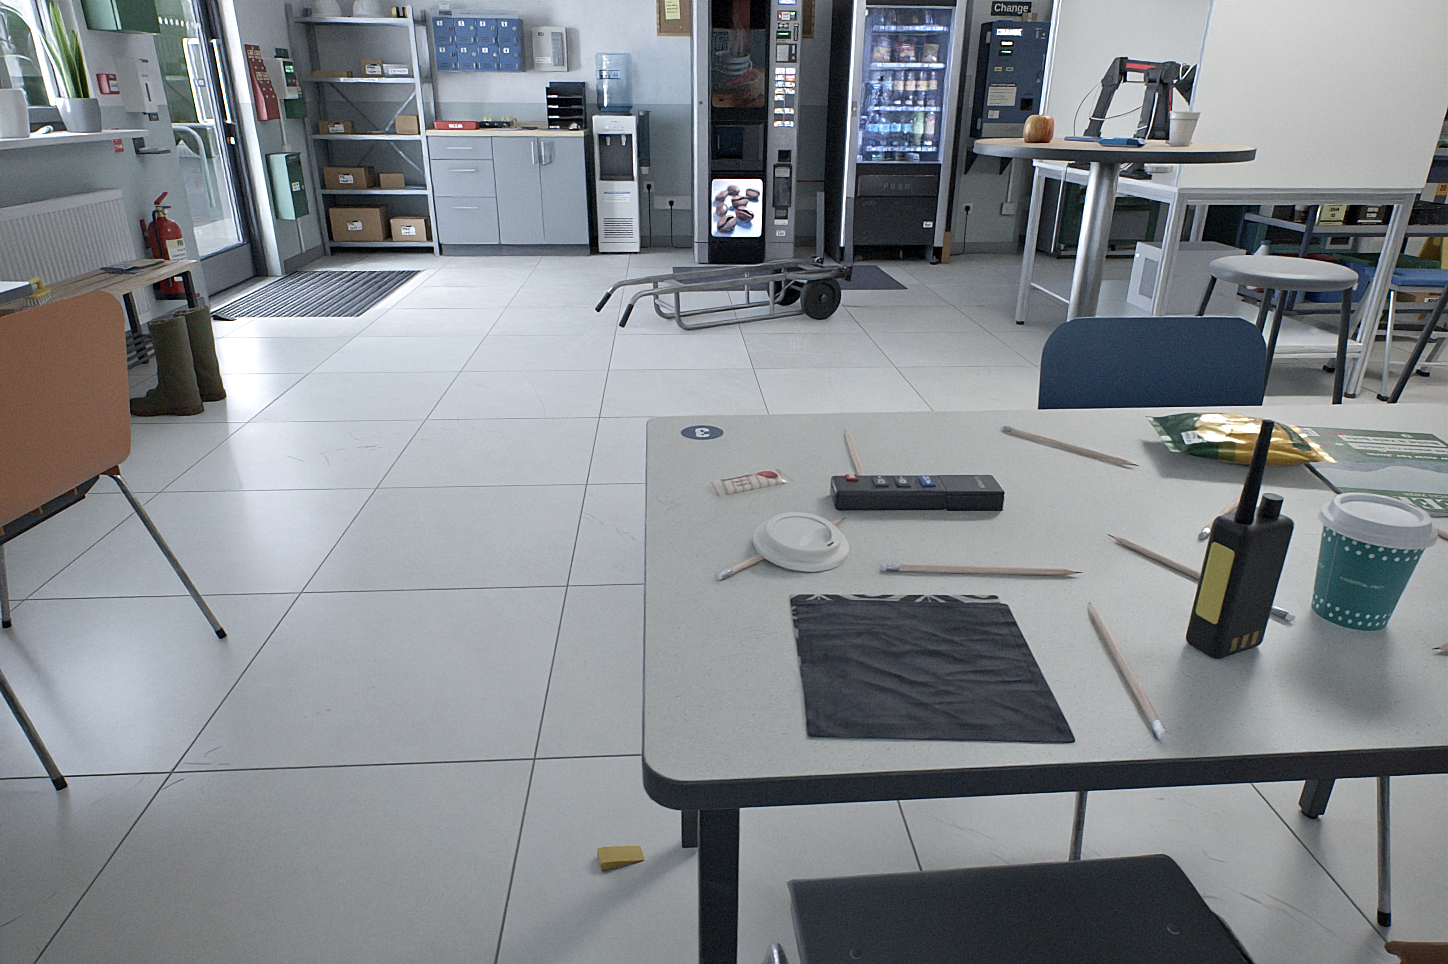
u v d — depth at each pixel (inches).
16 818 62.07
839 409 144.16
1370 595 30.18
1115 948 32.75
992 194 280.65
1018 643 29.82
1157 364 61.71
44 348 62.16
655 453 45.50
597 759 68.08
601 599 89.53
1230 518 28.04
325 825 61.74
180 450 125.44
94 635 82.89
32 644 81.46
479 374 160.28
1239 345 61.71
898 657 28.99
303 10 261.49
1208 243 171.52
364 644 81.93
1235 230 284.88
